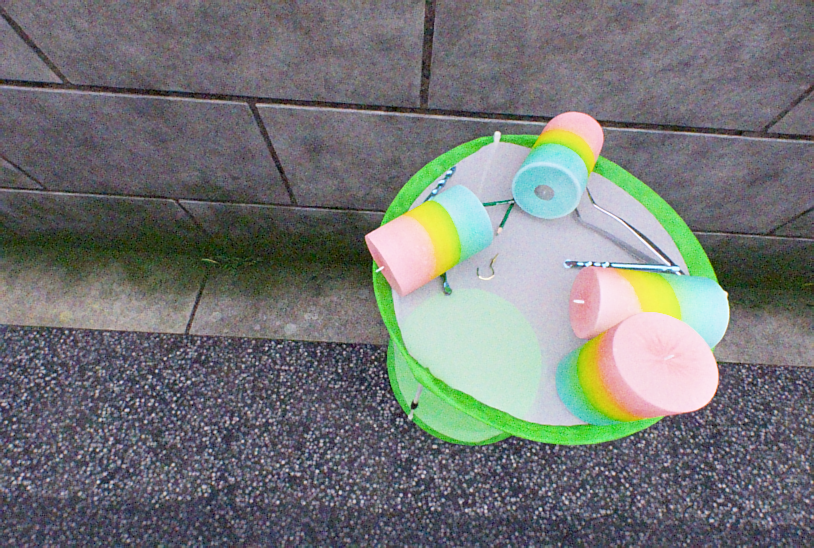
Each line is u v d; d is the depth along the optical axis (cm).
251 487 65.5
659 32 36.2
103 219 72.6
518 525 64.8
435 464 68.5
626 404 23.3
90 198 66.2
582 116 36.9
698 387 21.9
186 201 65.9
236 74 42.3
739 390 77.5
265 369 74.8
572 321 33.5
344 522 63.8
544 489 67.5
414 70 40.9
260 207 66.5
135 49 40.0
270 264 85.3
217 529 62.5
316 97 44.7
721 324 27.9
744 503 68.1
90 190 64.0
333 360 76.2
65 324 76.9
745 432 73.7
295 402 72.2
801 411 76.1
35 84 45.1
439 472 67.9
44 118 49.5
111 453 66.8
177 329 77.5
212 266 84.4
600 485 68.3
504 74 40.9
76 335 76.0
